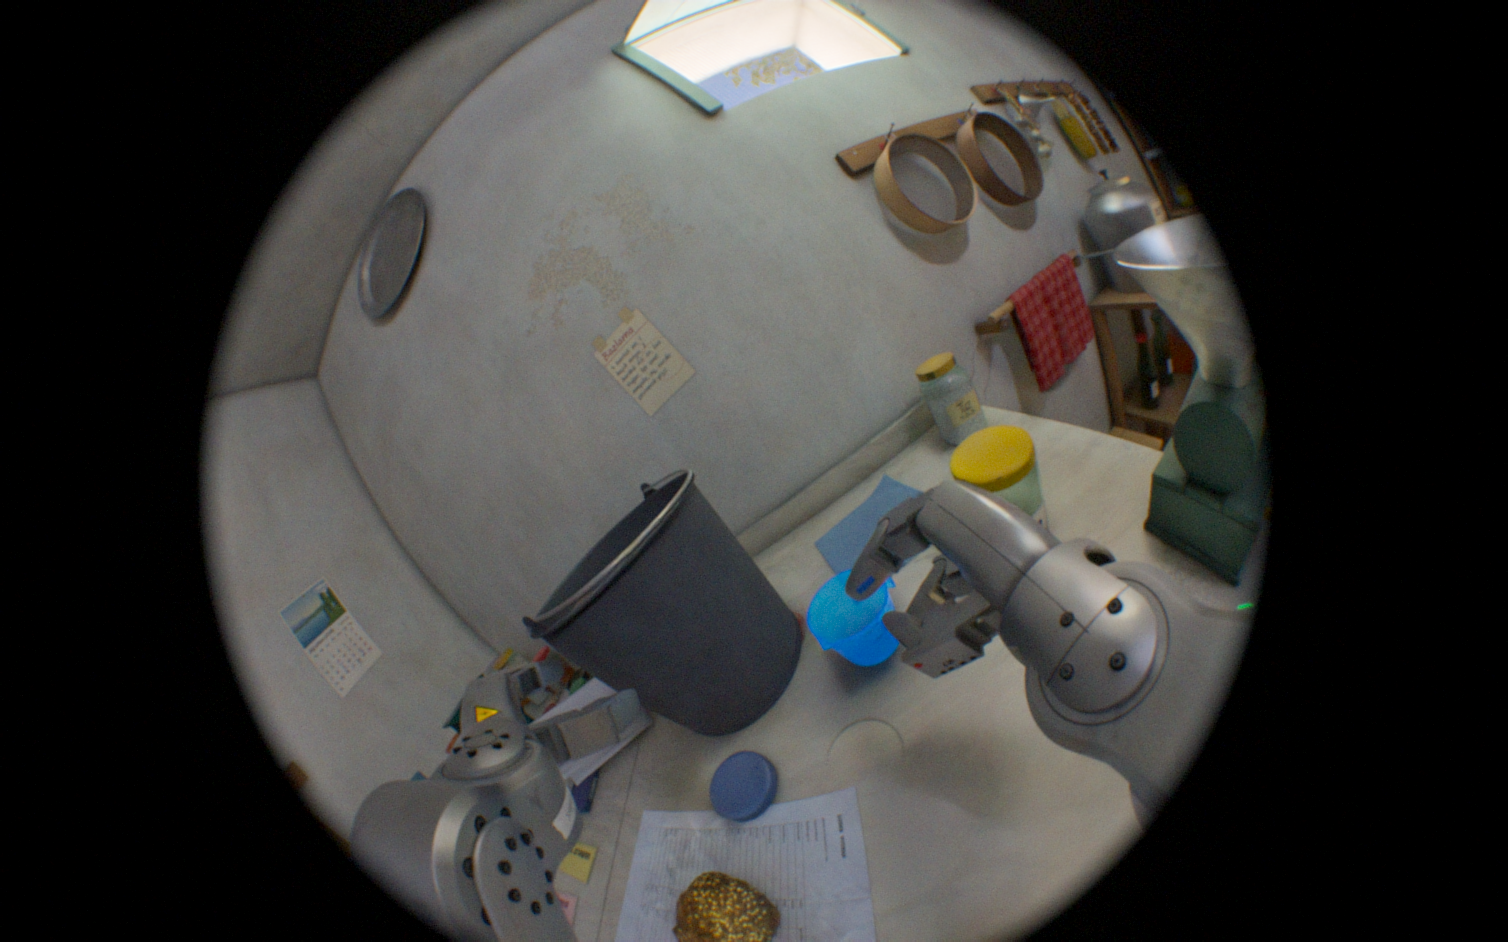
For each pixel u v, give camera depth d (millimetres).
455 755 58
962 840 90
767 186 451
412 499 679
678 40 296
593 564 475
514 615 802
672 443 624
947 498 131
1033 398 567
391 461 638
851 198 452
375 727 324
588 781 335
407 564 734
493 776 57
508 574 747
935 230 432
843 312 535
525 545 712
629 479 649
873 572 185
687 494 329
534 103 323
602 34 237
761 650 322
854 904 85
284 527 298
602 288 520
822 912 87
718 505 666
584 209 459
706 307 538
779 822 186
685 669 274
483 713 105
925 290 509
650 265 509
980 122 292
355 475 641
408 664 549
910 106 337
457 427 608
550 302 525
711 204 466
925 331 538
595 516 679
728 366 574
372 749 272
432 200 388
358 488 640
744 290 527
